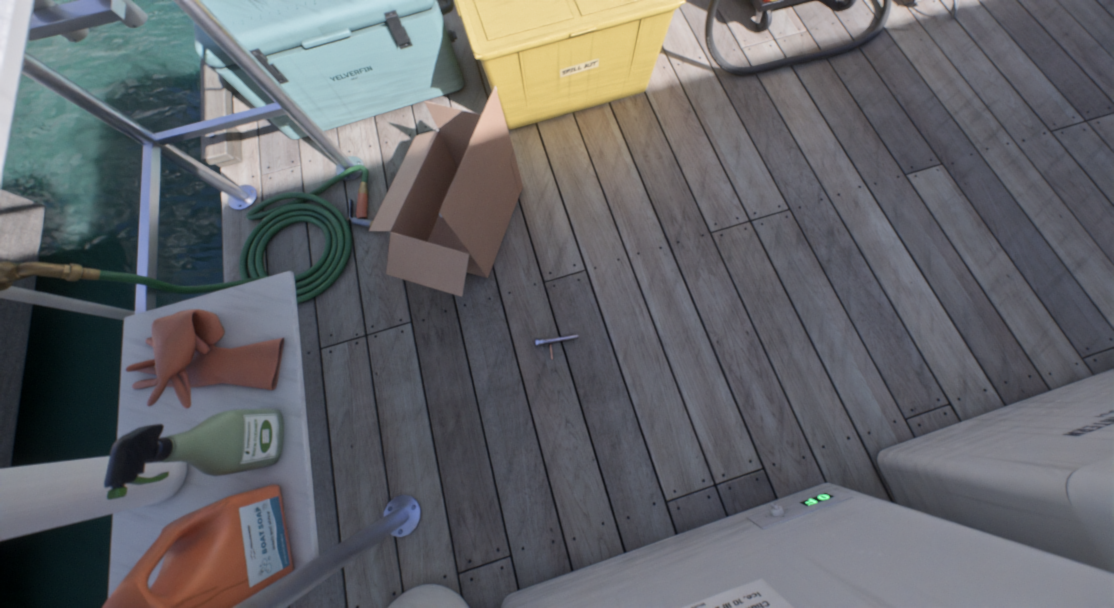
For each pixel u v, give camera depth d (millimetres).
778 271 1245
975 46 1510
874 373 1141
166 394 839
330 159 1421
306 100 1309
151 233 989
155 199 1028
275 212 1325
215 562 599
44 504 576
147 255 962
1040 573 505
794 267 1248
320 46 1169
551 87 1294
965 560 571
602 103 1460
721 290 1231
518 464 1089
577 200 1343
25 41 431
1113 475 583
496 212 1164
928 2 1586
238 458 693
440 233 1312
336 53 1204
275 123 1353
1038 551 545
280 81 1217
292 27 1102
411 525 1044
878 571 607
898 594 547
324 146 1253
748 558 764
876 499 837
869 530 727
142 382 838
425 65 1344
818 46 1534
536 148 1415
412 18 1194
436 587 988
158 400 836
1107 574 473
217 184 1268
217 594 581
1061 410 932
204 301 903
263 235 1316
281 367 851
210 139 1367
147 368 846
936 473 871
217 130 1099
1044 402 1016
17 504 548
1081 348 1149
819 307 1206
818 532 777
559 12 1117
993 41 1514
